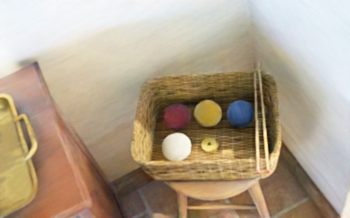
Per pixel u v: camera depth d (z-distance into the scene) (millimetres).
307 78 1092
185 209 1385
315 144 1248
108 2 1014
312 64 1030
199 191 1101
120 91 1241
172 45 1203
